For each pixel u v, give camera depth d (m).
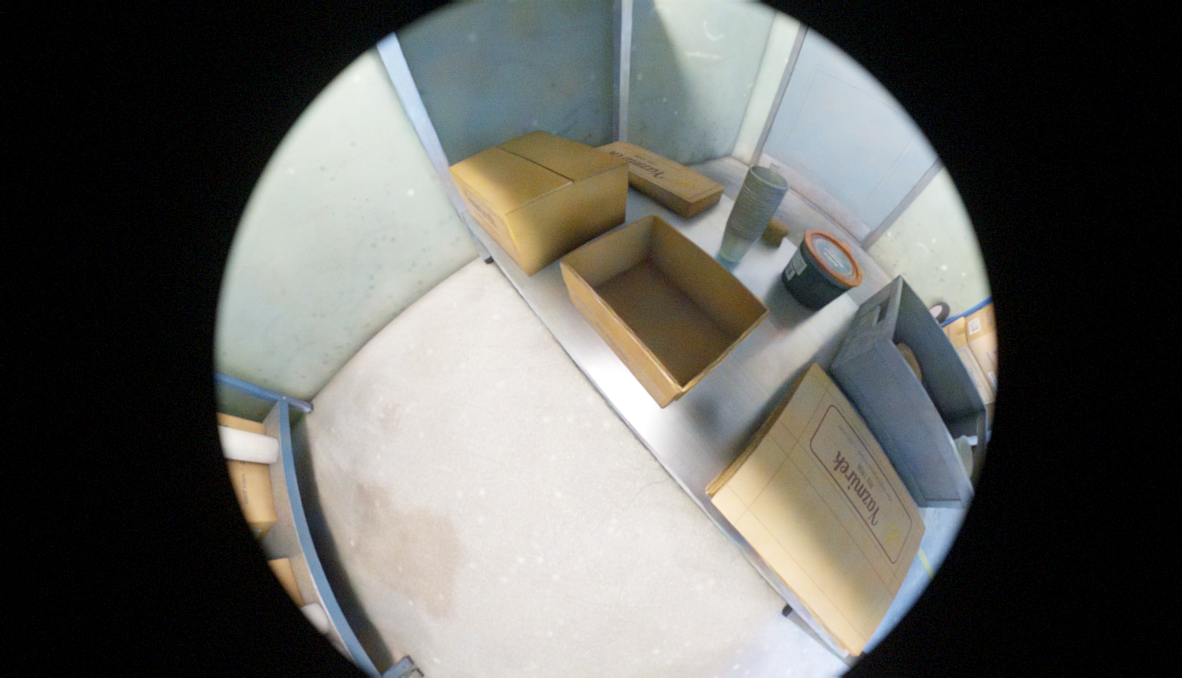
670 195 0.512
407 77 0.216
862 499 0.240
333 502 0.459
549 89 0.460
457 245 0.710
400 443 0.552
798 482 0.264
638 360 0.302
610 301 0.424
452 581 0.417
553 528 0.487
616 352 0.374
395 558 0.422
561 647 0.361
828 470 0.266
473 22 0.207
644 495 0.516
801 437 0.288
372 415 0.580
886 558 0.190
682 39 0.440
